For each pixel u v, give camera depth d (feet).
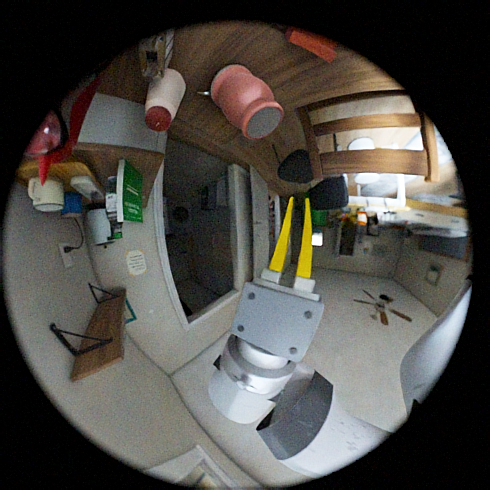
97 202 0.795
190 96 0.222
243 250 5.417
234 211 4.628
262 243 6.074
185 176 4.614
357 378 1.299
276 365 0.187
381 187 2.677
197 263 10.353
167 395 1.288
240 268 5.353
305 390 0.170
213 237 7.483
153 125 0.210
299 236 14.587
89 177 0.339
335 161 0.561
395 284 4.918
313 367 2.548
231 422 1.146
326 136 1.613
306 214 0.303
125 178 0.505
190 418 1.045
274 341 0.207
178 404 1.296
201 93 0.207
